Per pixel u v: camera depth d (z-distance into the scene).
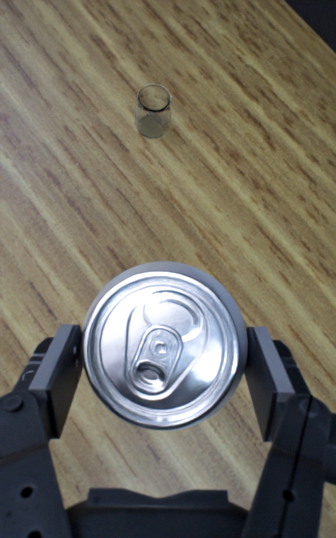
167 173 0.585
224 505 0.073
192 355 0.123
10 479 0.071
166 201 0.572
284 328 0.537
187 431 0.485
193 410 0.121
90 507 0.072
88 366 0.120
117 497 0.074
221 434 0.489
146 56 0.643
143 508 0.072
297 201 0.596
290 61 0.673
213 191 0.585
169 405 0.121
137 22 0.661
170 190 0.578
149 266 0.134
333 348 0.536
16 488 0.069
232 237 0.567
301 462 0.075
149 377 0.124
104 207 0.559
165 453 0.476
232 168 0.600
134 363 0.122
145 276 0.122
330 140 0.635
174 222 0.564
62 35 0.636
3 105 0.588
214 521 0.069
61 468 0.459
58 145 0.579
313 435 0.087
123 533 0.067
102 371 0.126
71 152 0.578
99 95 0.611
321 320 0.546
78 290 0.521
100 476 0.461
